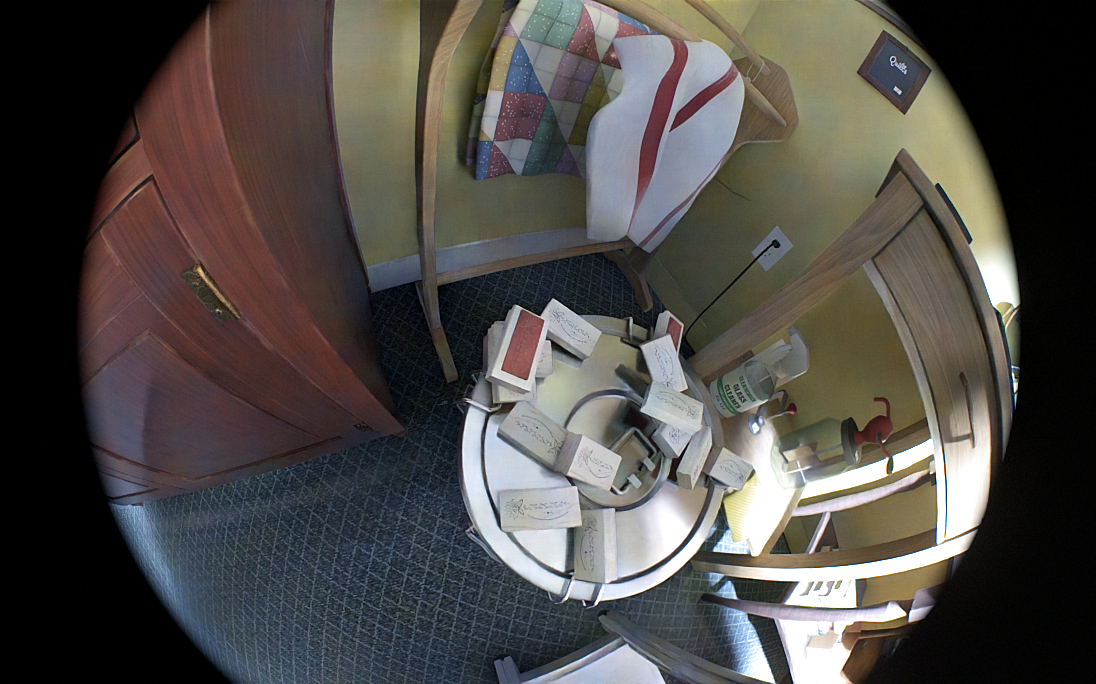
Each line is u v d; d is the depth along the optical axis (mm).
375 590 365
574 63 322
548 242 923
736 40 253
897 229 131
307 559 339
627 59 208
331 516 418
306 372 194
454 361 692
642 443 339
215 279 81
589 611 456
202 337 93
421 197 347
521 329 270
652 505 289
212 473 224
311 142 194
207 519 239
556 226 886
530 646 380
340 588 335
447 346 643
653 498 294
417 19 227
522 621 415
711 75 231
